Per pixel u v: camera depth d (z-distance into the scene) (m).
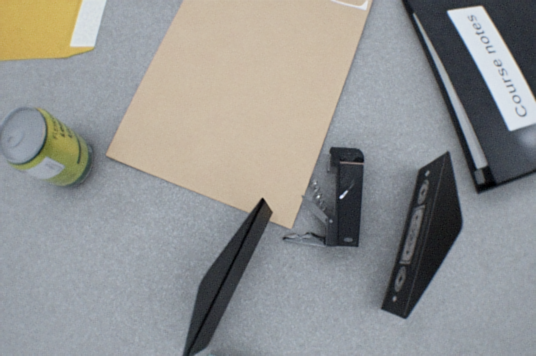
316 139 0.467
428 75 0.488
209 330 0.396
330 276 0.442
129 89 0.486
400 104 0.480
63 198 0.459
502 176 0.412
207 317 0.359
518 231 0.449
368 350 0.425
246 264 0.433
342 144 0.471
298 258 0.446
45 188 0.462
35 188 0.462
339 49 0.490
